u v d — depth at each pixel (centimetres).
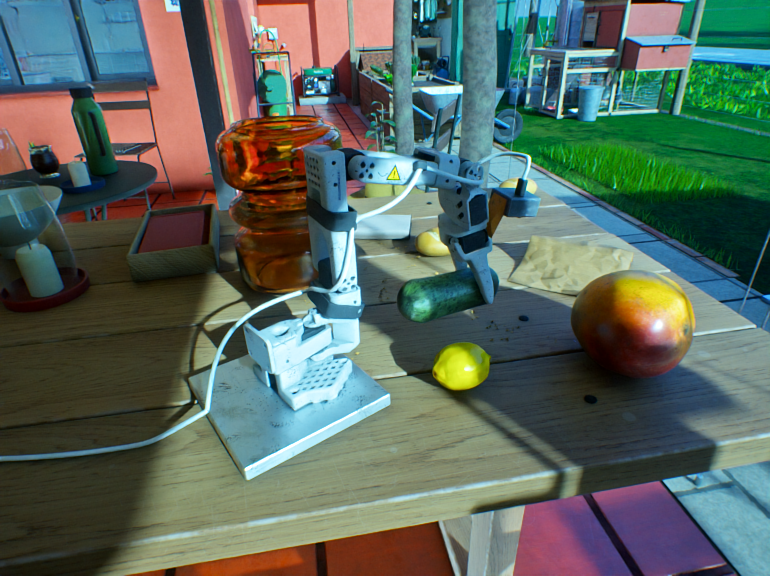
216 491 44.0
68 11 331.1
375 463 46.3
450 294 57.1
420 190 222.5
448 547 113.7
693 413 50.7
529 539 119.5
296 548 119.3
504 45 862.4
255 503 42.8
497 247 89.8
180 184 387.5
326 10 805.5
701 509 125.0
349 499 42.9
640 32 593.1
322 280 52.9
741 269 242.1
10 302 73.2
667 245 270.2
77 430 51.4
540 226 98.3
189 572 114.7
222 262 87.8
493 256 86.4
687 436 48.0
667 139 503.6
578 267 78.7
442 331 65.8
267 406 51.4
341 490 43.7
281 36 812.3
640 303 50.2
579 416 50.9
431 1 1101.7
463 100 222.5
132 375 59.4
